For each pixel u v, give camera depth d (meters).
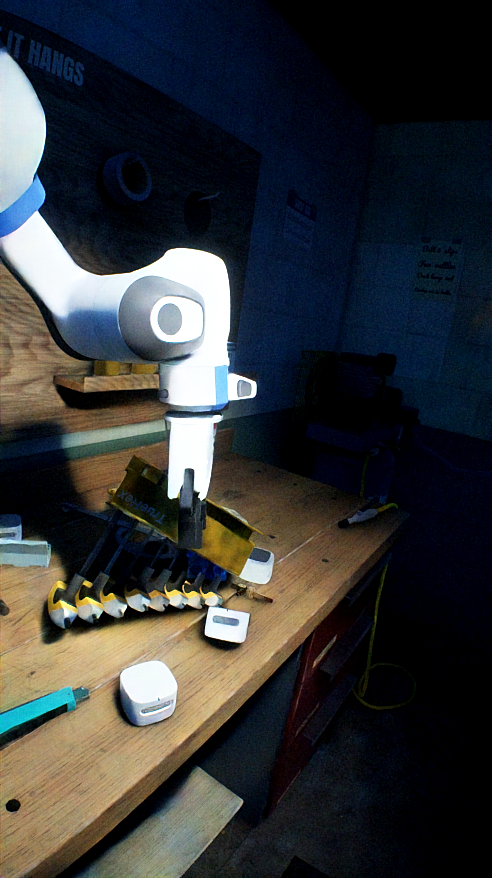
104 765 0.483
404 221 2.078
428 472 2.181
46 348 1.014
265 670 0.695
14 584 0.776
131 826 1.017
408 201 2.052
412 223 2.059
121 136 1.014
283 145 1.554
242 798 1.131
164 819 1.049
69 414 1.111
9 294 0.910
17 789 0.434
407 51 1.872
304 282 1.919
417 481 2.217
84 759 0.486
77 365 1.093
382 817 1.287
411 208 2.050
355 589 1.046
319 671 1.089
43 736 0.504
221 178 1.322
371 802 1.337
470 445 2.054
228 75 1.250
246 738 1.088
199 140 1.211
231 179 1.359
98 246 1.052
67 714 0.541
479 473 1.978
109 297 0.449
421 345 2.119
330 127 1.772
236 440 1.801
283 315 1.849
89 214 1.008
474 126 1.833
